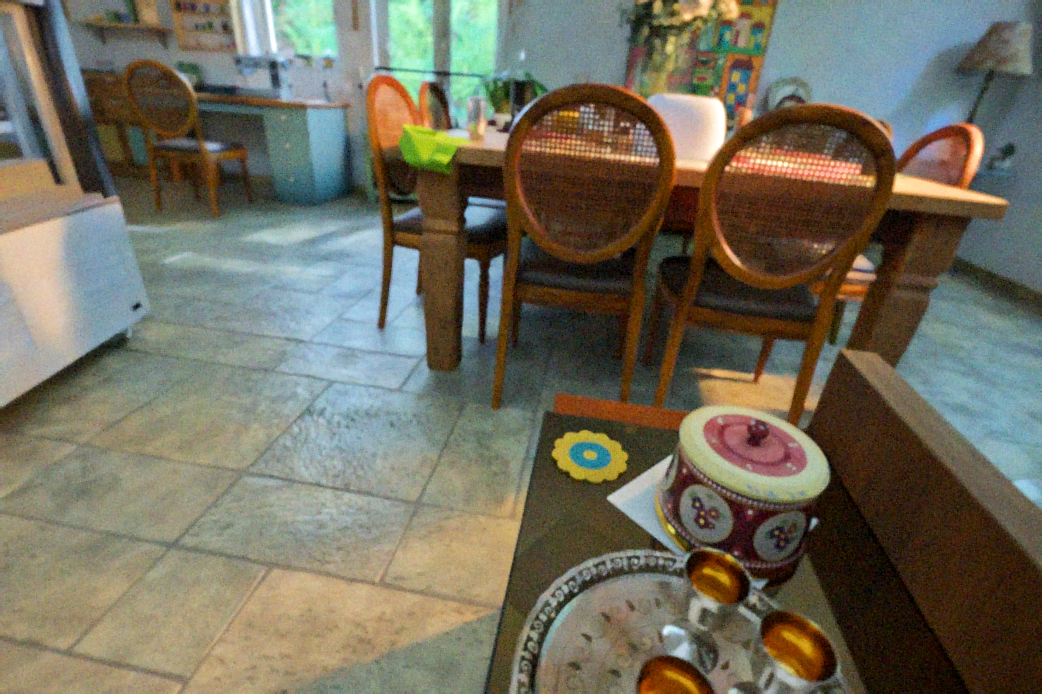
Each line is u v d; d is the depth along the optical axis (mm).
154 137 4163
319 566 1030
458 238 1557
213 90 3794
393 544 1095
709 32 3516
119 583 960
